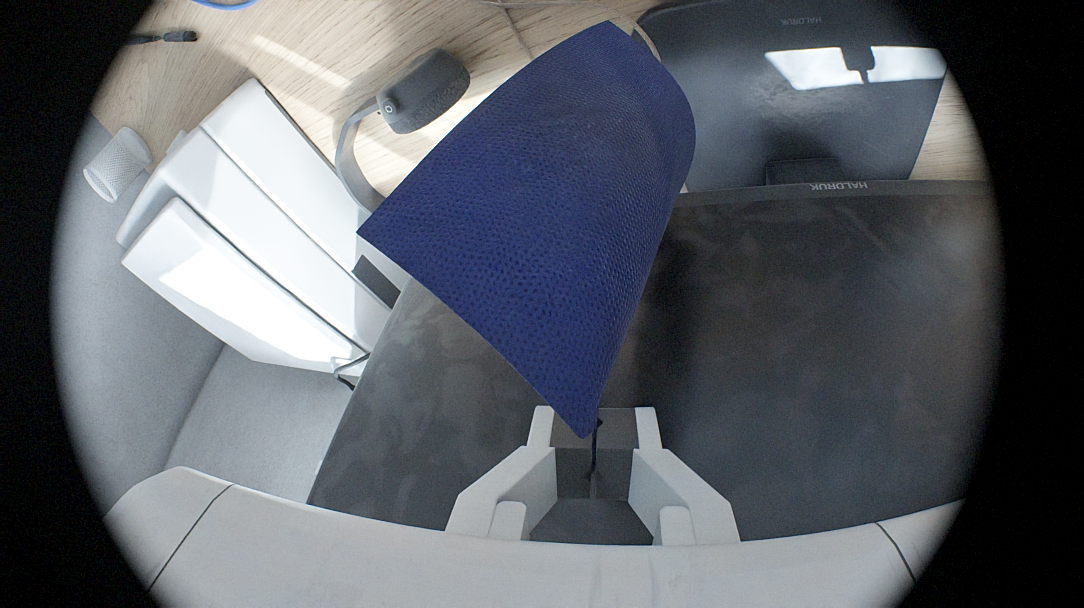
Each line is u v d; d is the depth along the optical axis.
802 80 0.213
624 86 0.135
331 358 0.454
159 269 0.399
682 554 0.051
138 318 0.798
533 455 0.084
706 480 0.130
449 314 0.236
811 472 0.115
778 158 0.267
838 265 0.153
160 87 0.360
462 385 0.200
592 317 0.099
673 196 0.145
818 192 0.180
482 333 0.093
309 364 0.518
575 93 0.125
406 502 0.172
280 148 0.361
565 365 0.093
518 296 0.097
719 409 0.143
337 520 0.060
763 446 0.128
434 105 0.257
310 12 0.267
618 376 0.169
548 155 0.112
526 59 0.275
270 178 0.353
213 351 0.982
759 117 0.247
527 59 0.275
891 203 0.156
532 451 0.086
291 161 0.373
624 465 0.087
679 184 0.154
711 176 0.301
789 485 0.116
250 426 0.680
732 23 0.201
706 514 0.064
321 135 0.388
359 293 0.451
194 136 0.281
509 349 0.093
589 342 0.097
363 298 0.456
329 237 0.417
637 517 0.132
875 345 0.127
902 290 0.132
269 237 0.354
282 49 0.302
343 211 0.433
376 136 0.374
